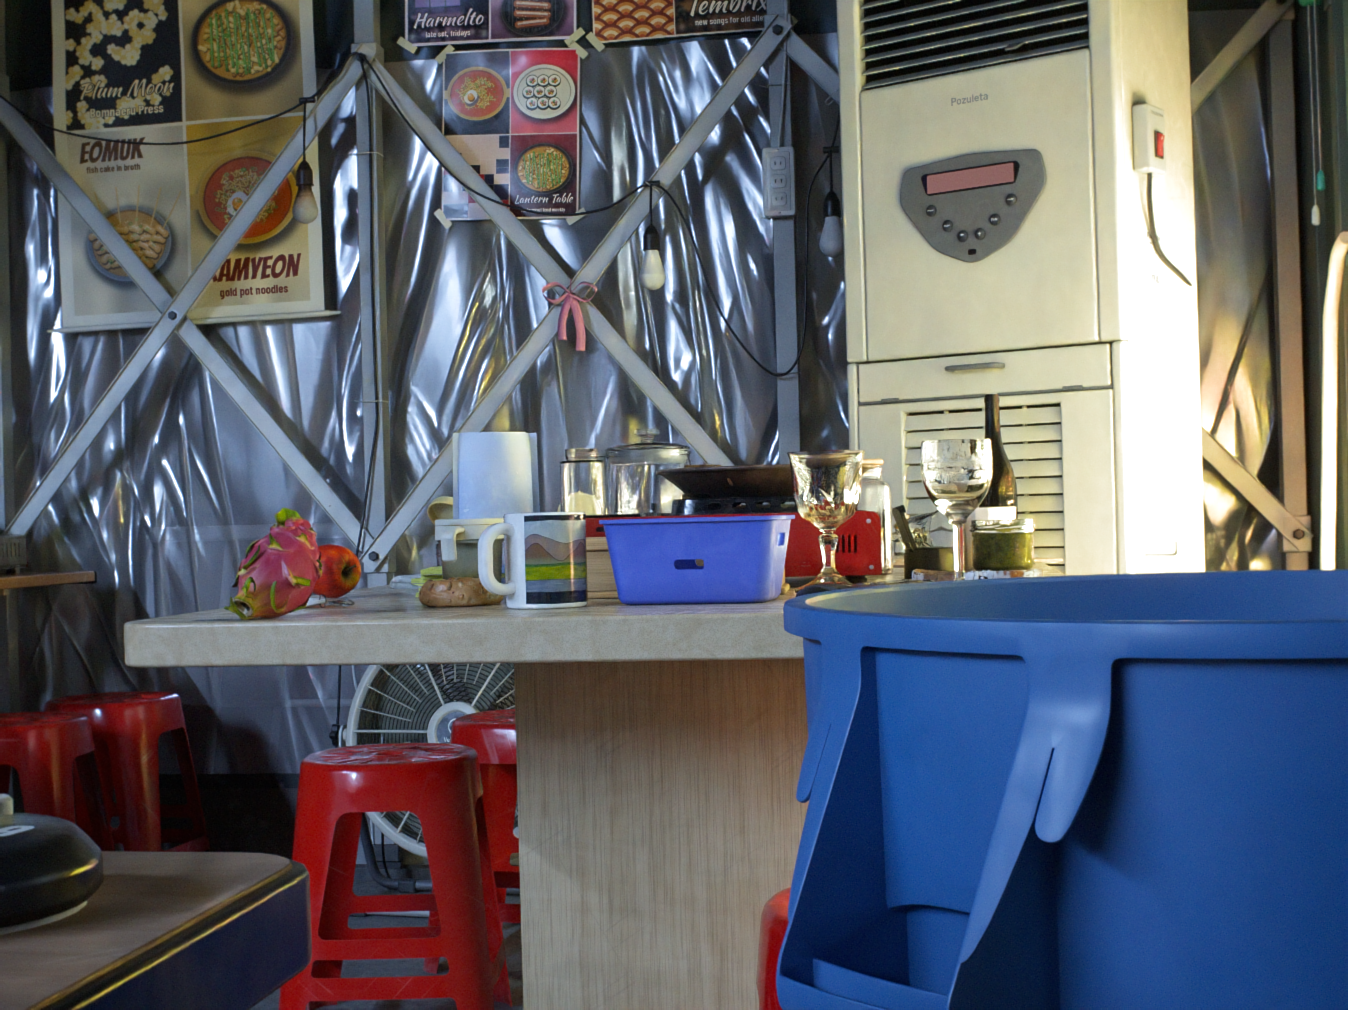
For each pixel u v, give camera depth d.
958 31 3.571
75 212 4.342
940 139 3.521
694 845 1.985
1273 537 5.301
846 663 1.026
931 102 3.532
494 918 3.069
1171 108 3.491
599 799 2.001
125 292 4.323
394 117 5.698
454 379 5.670
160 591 5.818
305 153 4.134
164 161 4.312
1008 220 3.424
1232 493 5.318
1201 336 5.330
